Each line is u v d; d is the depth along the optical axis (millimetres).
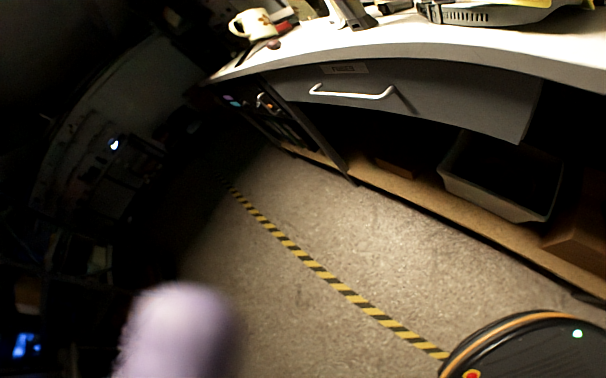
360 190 1034
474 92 156
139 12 896
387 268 746
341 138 1052
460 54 117
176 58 2141
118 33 1519
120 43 1910
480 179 481
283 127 997
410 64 182
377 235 856
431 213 780
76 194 2051
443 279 599
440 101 207
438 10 117
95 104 1767
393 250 780
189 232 1603
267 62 339
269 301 903
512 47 72
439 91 193
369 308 673
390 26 185
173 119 2205
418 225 783
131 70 1847
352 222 956
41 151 2200
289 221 1148
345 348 590
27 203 1407
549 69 58
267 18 430
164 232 1856
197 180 2055
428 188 675
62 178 1821
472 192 479
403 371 402
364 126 1018
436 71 167
